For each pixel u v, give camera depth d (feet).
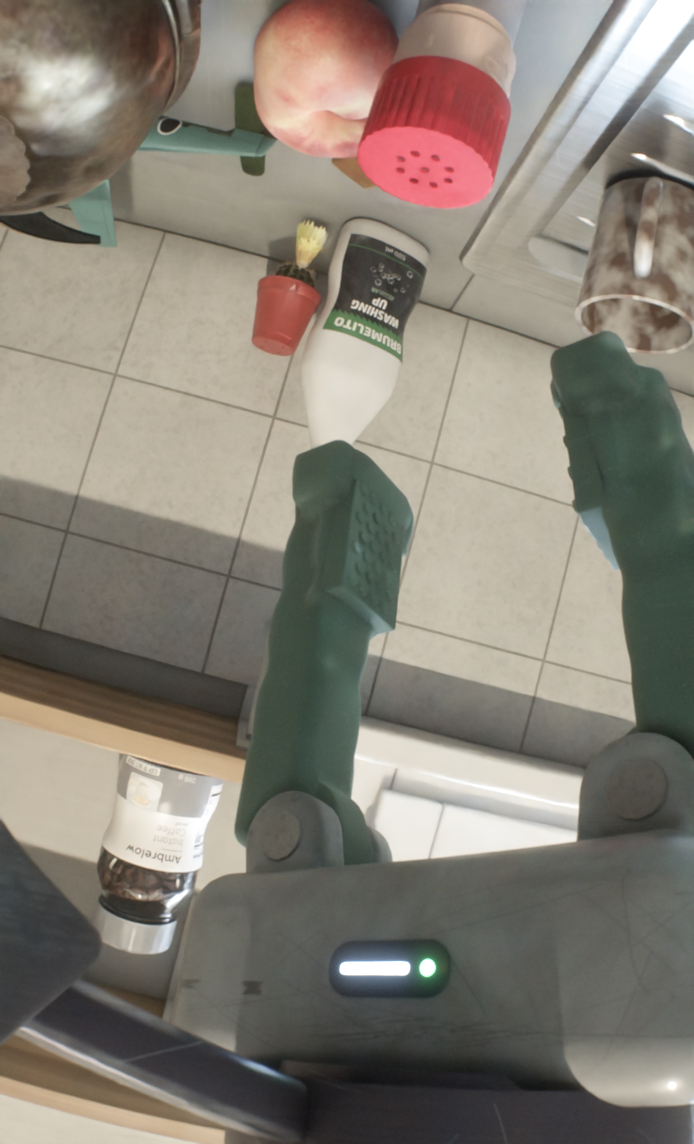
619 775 0.362
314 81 1.151
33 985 0.217
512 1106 0.261
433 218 1.915
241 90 1.519
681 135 1.346
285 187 1.938
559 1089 0.273
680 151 1.394
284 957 0.370
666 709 0.375
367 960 0.342
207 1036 0.369
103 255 2.325
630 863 0.302
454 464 2.421
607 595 2.460
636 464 0.466
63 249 2.311
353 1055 0.323
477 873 0.340
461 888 0.339
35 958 0.222
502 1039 0.290
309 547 0.602
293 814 0.464
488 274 2.106
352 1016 0.333
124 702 2.043
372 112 0.976
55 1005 0.242
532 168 1.571
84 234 1.626
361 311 1.982
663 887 0.288
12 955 0.219
